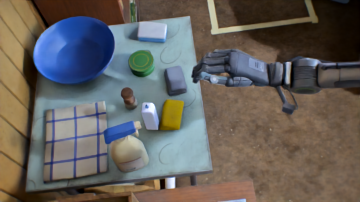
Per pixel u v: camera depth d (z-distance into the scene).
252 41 2.187
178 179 1.822
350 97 1.973
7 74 1.102
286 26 2.223
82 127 1.155
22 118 1.168
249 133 1.912
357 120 1.909
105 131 0.887
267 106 1.979
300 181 1.779
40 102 1.221
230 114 1.971
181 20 1.348
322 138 1.875
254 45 2.173
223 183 1.055
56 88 1.243
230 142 1.896
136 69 1.209
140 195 1.054
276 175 1.800
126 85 1.231
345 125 1.900
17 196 1.077
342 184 1.761
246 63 0.889
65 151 1.121
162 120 1.138
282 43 2.167
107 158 1.113
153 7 2.363
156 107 1.185
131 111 1.184
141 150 0.994
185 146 1.115
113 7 1.417
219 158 1.859
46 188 1.082
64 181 1.088
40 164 1.118
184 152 1.106
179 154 1.105
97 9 1.419
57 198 0.936
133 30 1.341
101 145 1.123
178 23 1.343
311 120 1.925
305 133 1.893
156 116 1.100
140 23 1.307
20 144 1.133
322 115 1.934
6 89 1.085
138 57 1.231
